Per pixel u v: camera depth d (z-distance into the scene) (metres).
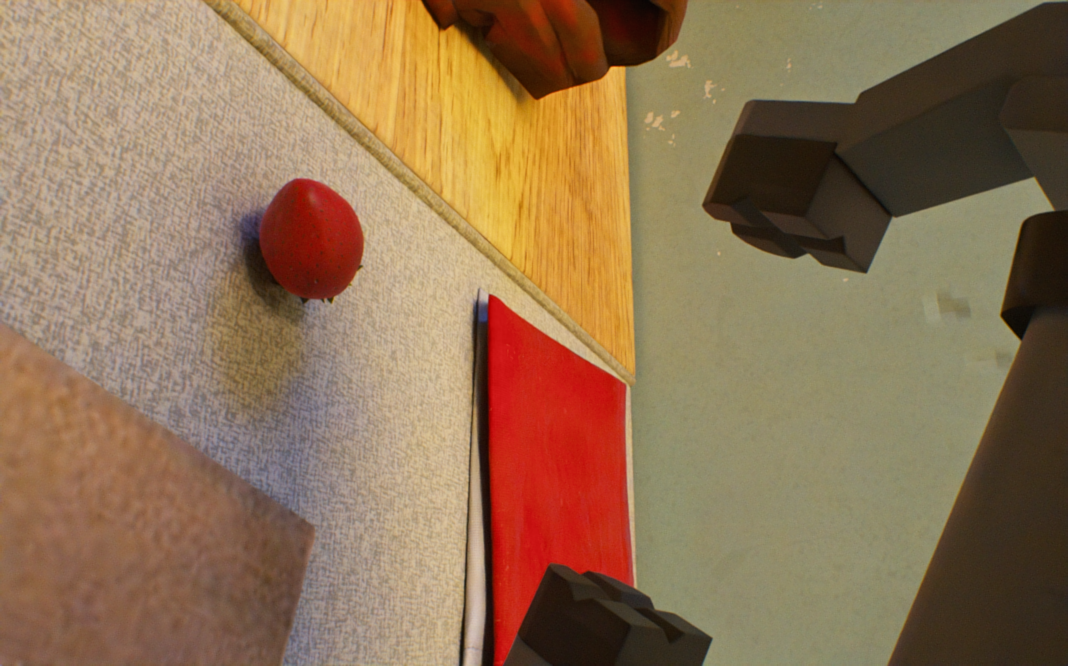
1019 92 0.084
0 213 0.135
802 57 0.450
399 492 0.222
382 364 0.224
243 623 0.166
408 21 0.266
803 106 0.103
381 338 0.226
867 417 0.372
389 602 0.211
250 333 0.182
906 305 0.381
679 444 0.404
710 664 0.364
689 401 0.410
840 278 0.399
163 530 0.152
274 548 0.177
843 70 0.437
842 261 0.109
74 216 0.147
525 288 0.314
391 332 0.231
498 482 0.255
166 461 0.155
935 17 0.425
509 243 0.308
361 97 0.235
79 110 0.152
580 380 0.329
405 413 0.231
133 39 0.165
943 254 0.382
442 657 0.229
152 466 0.152
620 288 0.418
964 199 0.387
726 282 0.423
